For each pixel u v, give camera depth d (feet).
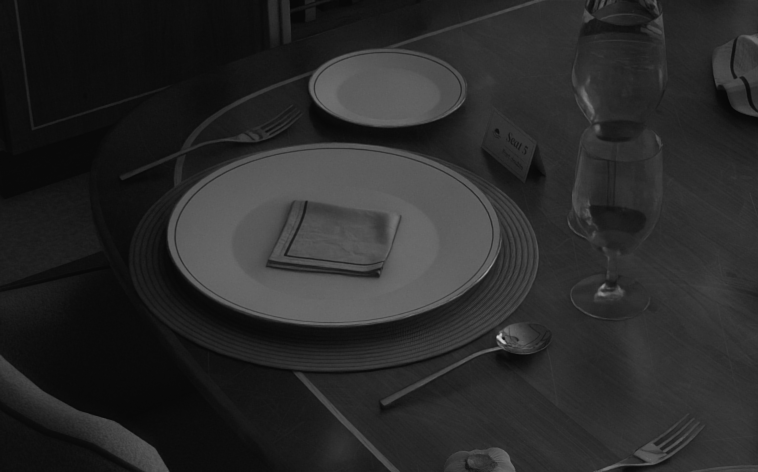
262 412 5.788
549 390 5.944
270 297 6.130
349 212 6.491
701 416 5.894
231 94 7.107
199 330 6.046
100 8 10.472
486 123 7.062
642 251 6.520
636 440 5.792
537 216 6.638
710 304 6.320
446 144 6.941
